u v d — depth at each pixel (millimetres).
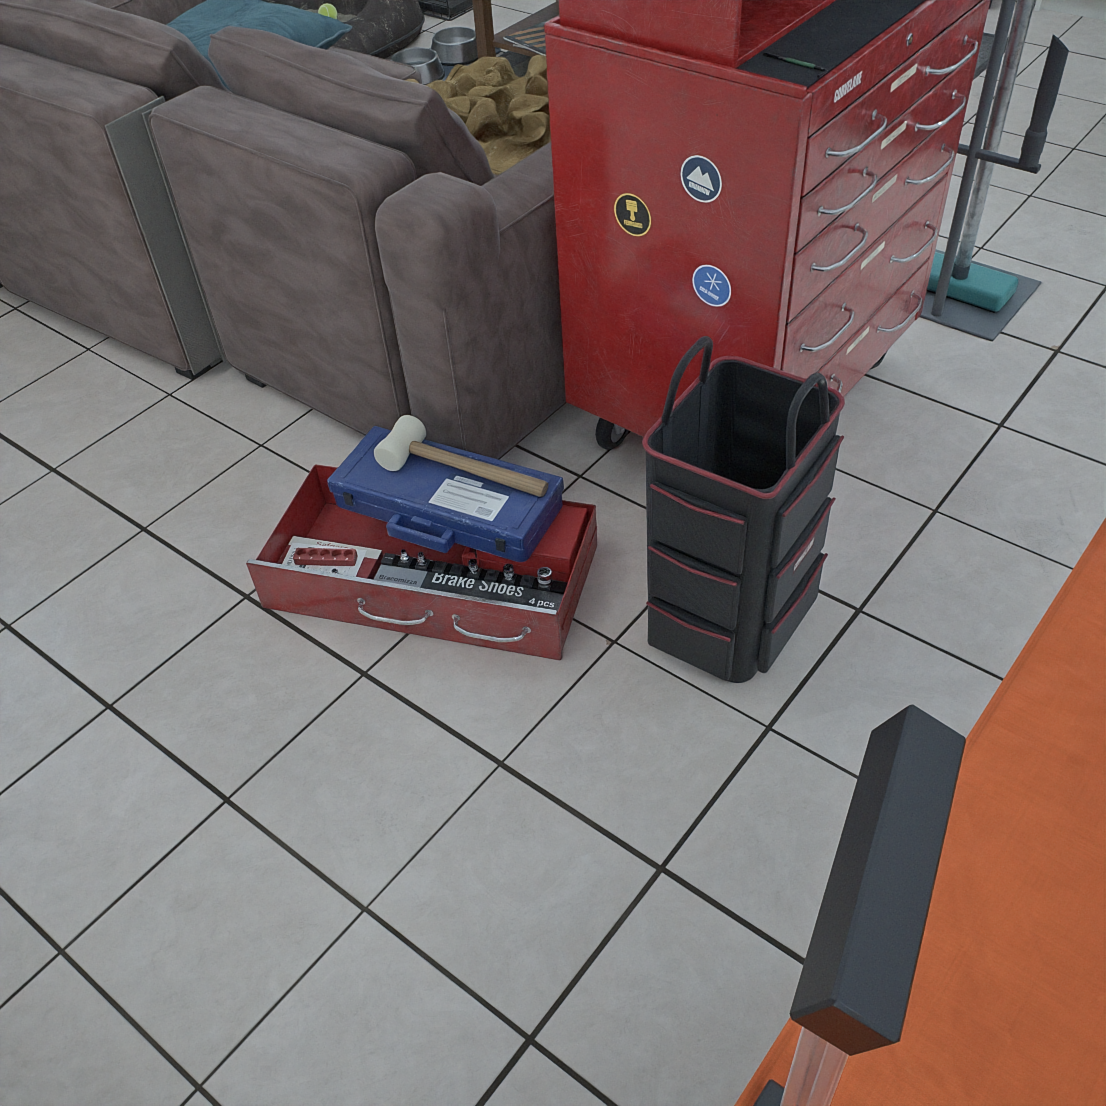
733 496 1601
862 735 1824
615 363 2097
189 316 2459
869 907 366
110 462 2409
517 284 2035
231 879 1703
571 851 1706
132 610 2103
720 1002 1534
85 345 2724
